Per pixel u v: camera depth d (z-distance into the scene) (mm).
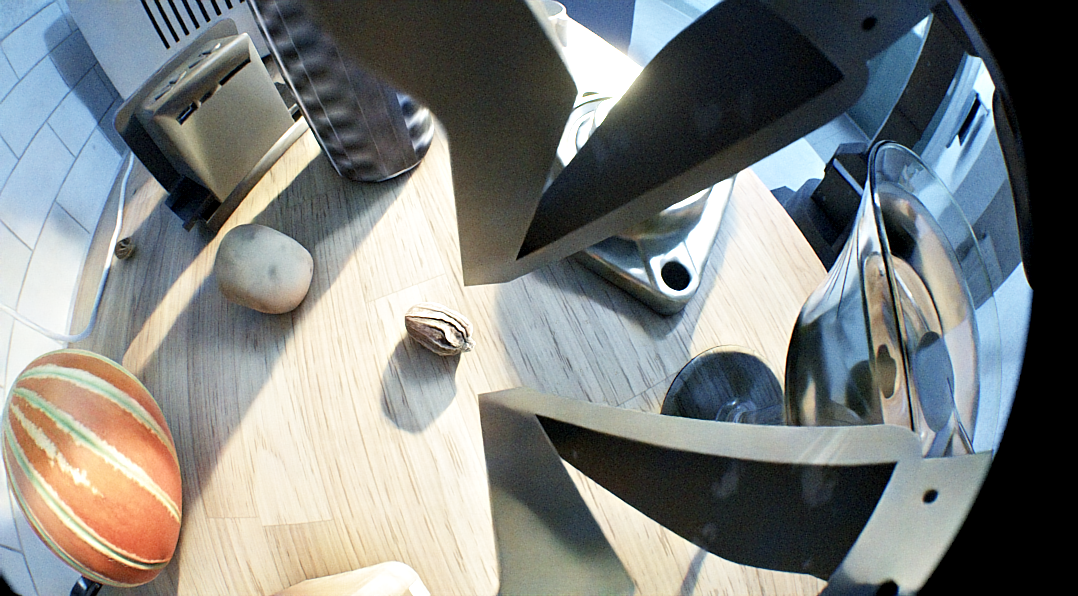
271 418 140
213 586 86
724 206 154
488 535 106
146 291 194
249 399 146
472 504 114
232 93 182
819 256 267
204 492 118
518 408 61
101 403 77
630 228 147
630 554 92
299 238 196
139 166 306
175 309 182
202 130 173
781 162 416
